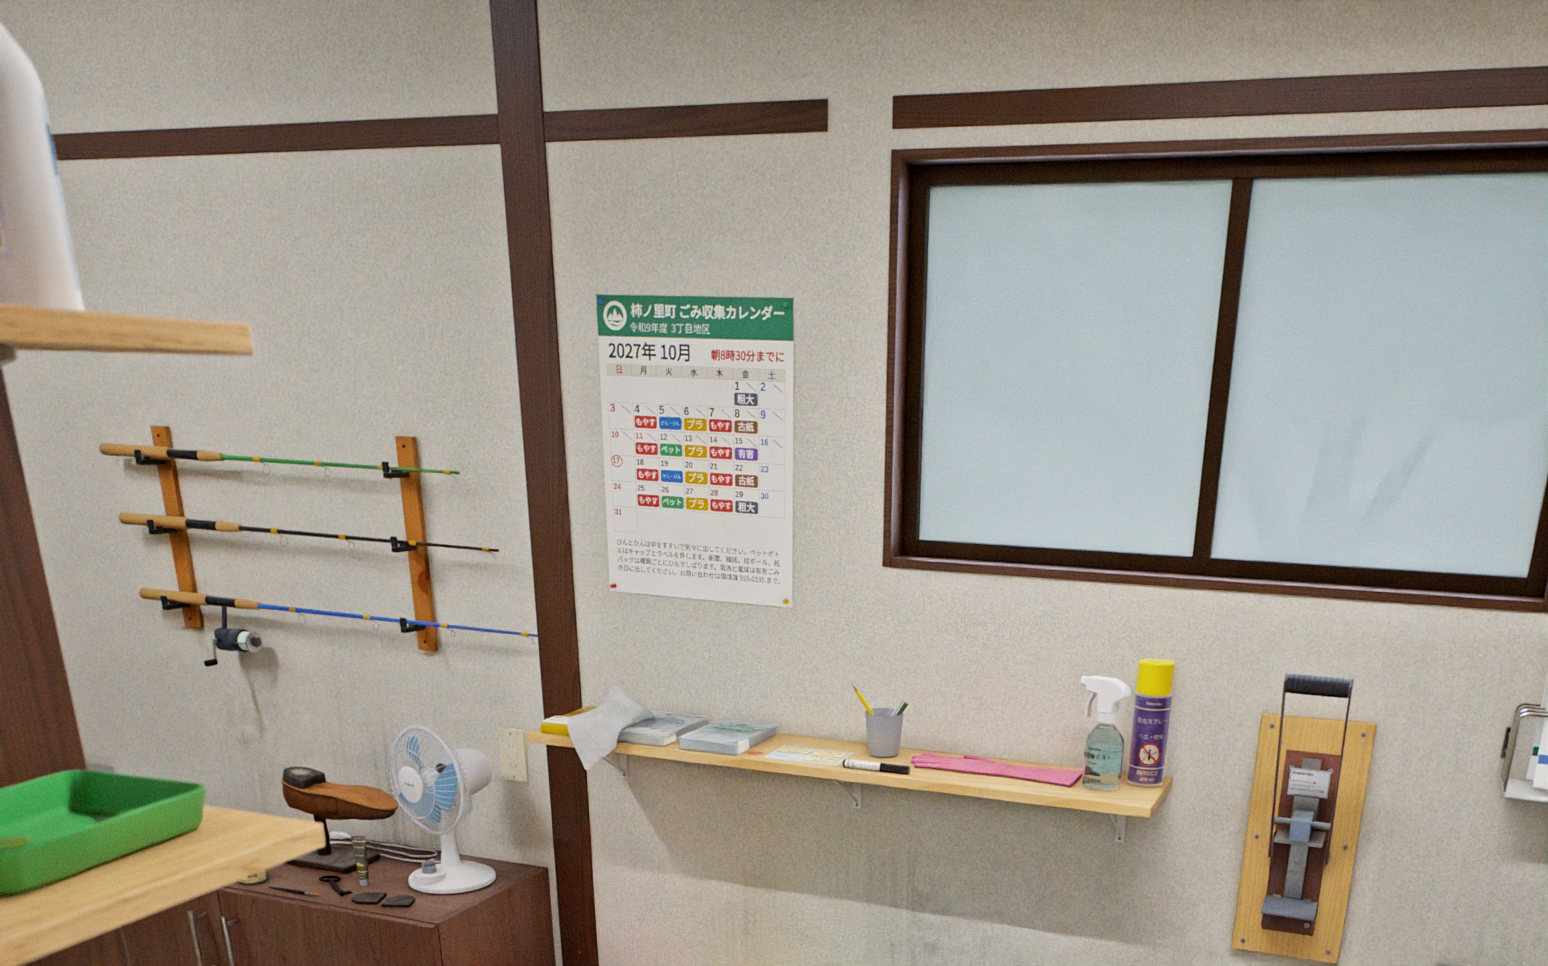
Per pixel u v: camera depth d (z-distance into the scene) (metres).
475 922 2.914
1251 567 2.431
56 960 1.057
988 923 2.806
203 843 0.904
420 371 2.805
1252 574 2.435
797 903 2.948
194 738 3.384
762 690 2.795
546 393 2.720
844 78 2.327
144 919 3.068
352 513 2.986
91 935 0.792
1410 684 2.360
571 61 2.475
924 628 2.627
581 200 2.560
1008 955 2.817
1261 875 2.552
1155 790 2.471
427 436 2.853
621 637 2.864
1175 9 2.126
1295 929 2.564
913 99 2.297
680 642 2.821
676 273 2.547
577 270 2.612
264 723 3.288
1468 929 2.475
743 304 2.523
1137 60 2.168
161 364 3.020
